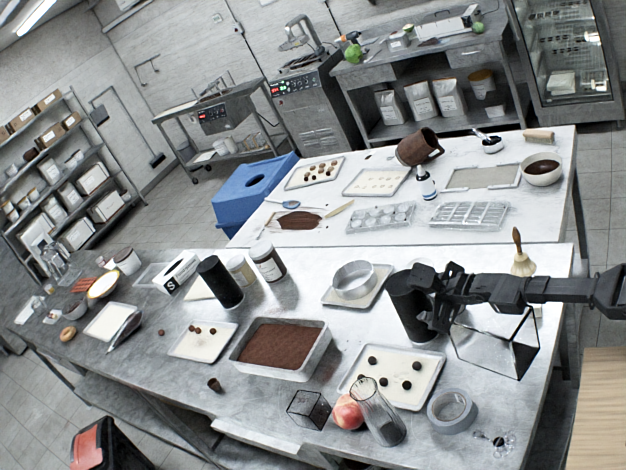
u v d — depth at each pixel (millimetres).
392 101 4265
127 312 2260
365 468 1781
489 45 3267
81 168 5882
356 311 1607
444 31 3555
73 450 2215
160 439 2789
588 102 3157
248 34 5121
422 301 1298
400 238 1818
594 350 1067
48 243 3033
